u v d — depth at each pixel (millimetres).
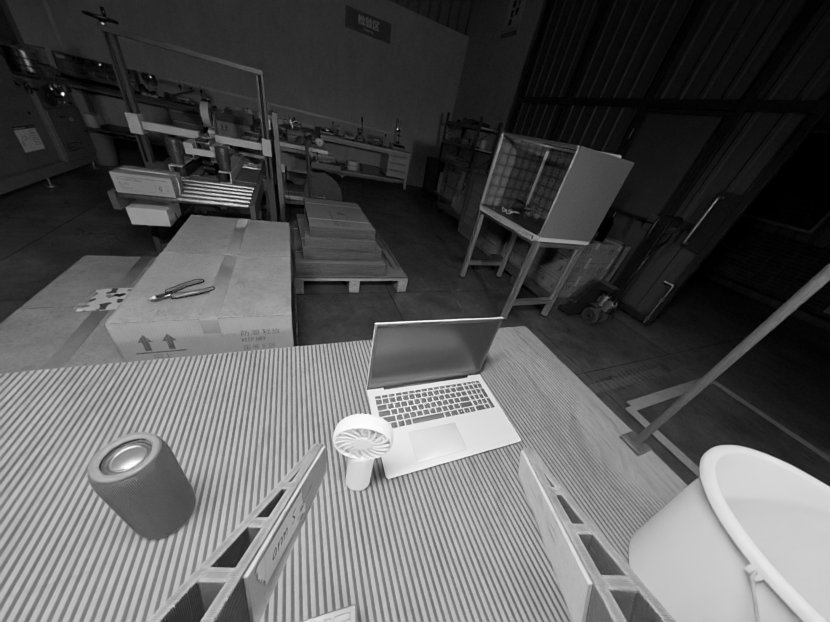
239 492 503
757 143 2385
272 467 548
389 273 2589
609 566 78
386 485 565
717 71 2570
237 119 3097
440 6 5774
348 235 2292
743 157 2461
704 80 2665
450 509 554
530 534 548
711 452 458
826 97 2047
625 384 2216
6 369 898
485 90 5689
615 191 2166
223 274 1125
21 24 4058
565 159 2581
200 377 675
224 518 470
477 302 2819
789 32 2182
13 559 388
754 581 347
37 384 583
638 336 2965
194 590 69
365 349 877
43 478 463
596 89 3591
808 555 464
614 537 577
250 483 518
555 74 4124
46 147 2917
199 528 453
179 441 551
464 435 686
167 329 874
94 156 3533
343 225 2285
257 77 2014
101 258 1464
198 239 1315
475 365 850
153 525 402
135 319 840
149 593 388
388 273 2585
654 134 3032
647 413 1989
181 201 1638
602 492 653
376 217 4456
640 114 3117
